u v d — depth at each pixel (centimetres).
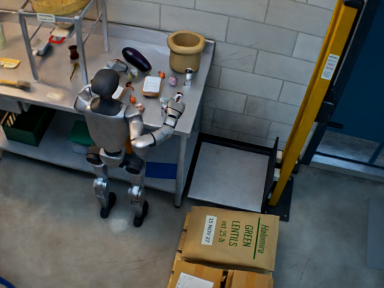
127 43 261.7
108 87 184.8
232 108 296.8
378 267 275.2
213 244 242.8
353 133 304.8
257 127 306.4
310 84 224.2
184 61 239.0
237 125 309.6
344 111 289.8
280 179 273.9
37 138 299.4
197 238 246.2
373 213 301.7
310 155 315.5
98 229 283.3
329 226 294.9
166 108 202.4
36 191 296.5
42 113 292.4
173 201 300.4
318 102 213.6
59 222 283.7
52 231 279.1
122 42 262.1
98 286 259.0
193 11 239.4
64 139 301.1
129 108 200.2
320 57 208.0
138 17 251.2
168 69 249.8
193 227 253.6
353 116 291.3
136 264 270.5
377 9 205.6
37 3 194.6
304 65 251.9
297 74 258.9
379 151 313.0
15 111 242.8
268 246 245.4
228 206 300.8
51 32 219.7
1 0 258.5
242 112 297.7
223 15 237.1
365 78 261.7
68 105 229.1
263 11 228.5
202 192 289.7
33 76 236.2
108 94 186.3
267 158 309.7
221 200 286.9
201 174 298.1
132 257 273.2
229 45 253.7
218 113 304.1
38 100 230.1
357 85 268.2
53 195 295.9
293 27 232.1
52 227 280.9
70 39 261.9
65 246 273.5
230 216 253.3
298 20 227.4
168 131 192.9
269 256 241.9
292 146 245.8
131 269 268.1
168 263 272.6
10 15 265.5
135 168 232.6
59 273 261.6
